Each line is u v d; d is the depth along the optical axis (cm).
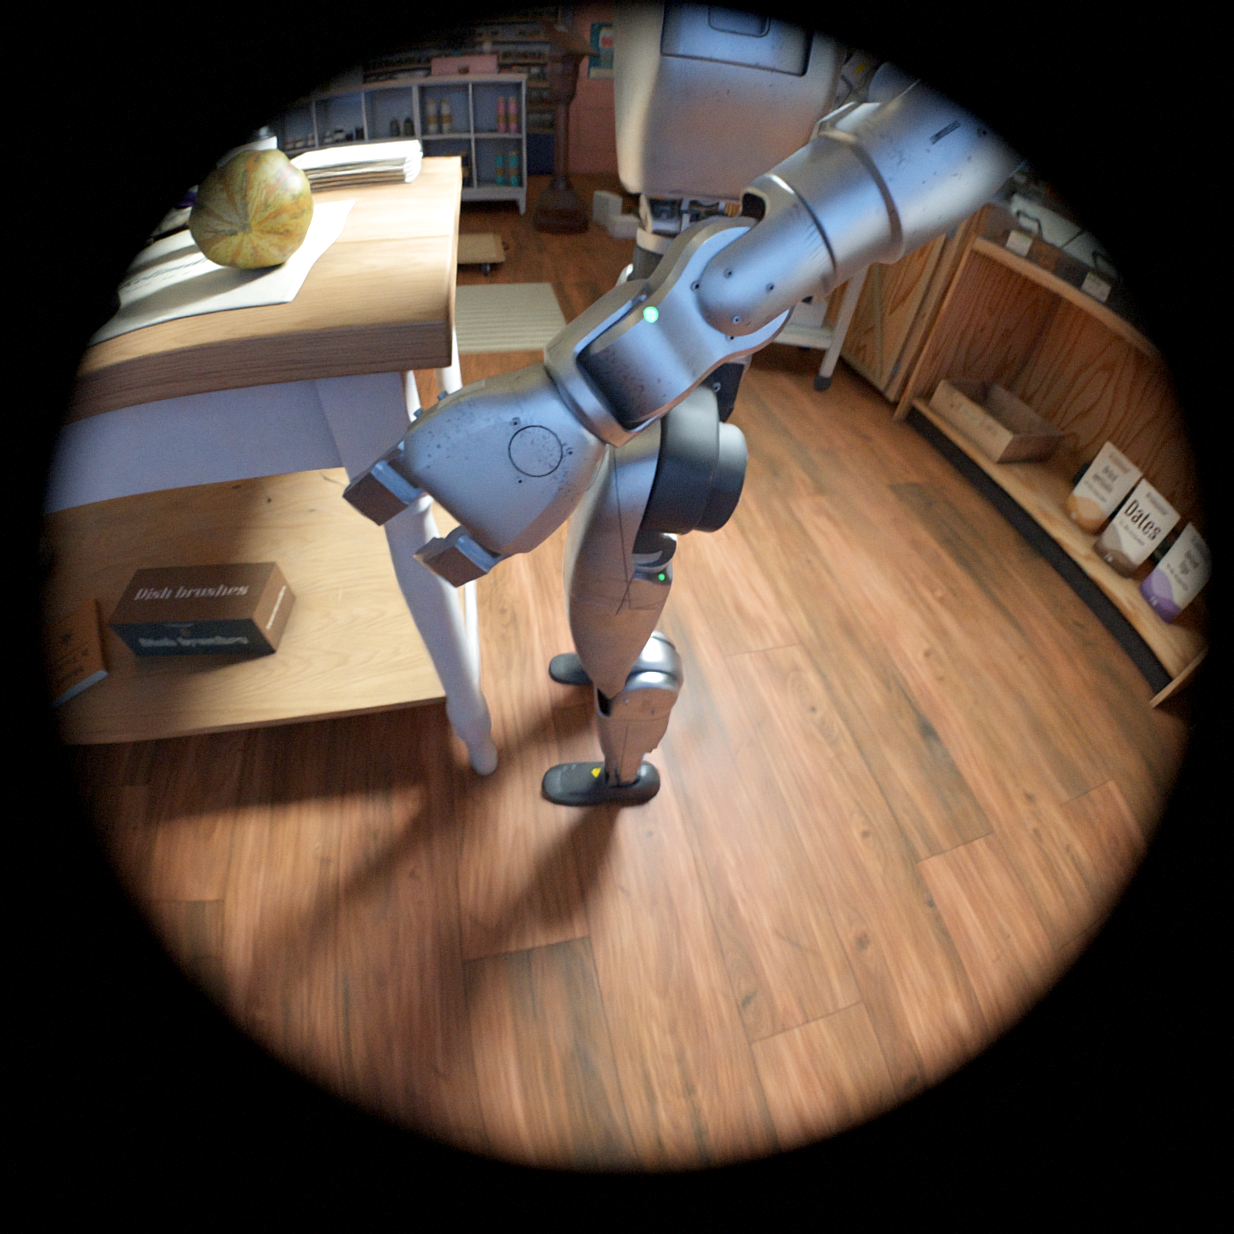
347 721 92.9
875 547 137.4
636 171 29.6
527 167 514.7
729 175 29.1
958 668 111.6
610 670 55.6
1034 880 80.3
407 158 61.7
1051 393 170.7
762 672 107.4
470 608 90.4
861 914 76.8
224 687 73.6
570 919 74.4
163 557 90.2
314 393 35.7
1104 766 95.9
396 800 84.2
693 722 98.5
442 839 80.7
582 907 75.7
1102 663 115.3
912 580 129.8
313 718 73.2
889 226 19.0
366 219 46.6
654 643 60.9
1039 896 78.3
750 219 19.4
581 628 49.4
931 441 178.3
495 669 103.1
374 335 28.6
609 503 37.0
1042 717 103.8
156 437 34.3
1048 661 114.7
